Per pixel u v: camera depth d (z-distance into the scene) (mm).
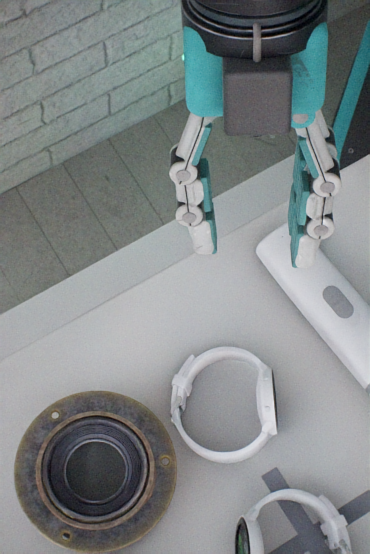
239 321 763
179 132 1744
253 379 748
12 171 1657
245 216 1692
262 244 756
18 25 1350
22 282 1646
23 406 737
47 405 738
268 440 732
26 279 1648
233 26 499
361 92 1475
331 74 1790
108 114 1672
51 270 1654
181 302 767
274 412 699
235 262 779
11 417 734
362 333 731
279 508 716
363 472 726
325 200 581
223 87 501
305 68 517
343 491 721
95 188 1705
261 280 774
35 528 657
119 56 1545
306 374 750
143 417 683
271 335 759
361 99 1471
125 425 681
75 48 1465
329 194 574
